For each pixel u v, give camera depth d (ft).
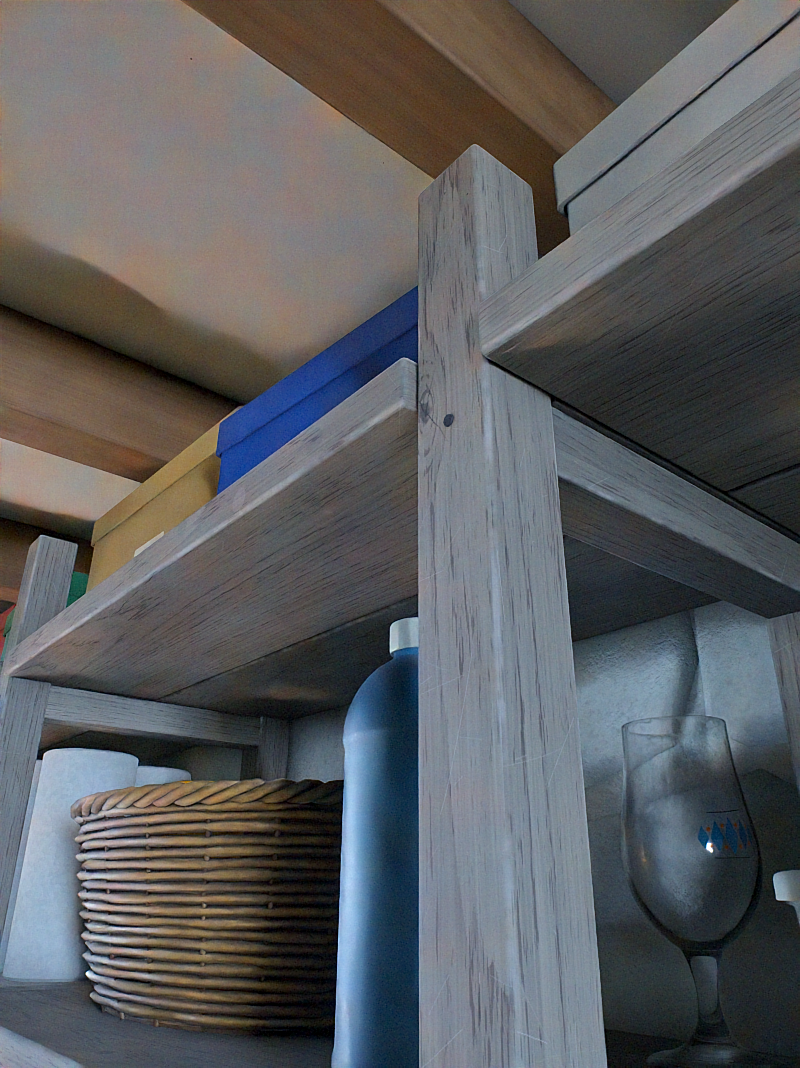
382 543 1.530
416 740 1.316
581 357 0.995
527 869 0.769
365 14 1.331
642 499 1.165
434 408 1.063
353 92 1.462
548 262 0.934
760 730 1.704
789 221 0.790
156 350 2.744
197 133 1.953
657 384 1.046
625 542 1.244
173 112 1.900
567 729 0.876
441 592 0.945
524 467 0.985
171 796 1.712
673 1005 1.680
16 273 2.402
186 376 2.882
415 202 2.146
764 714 1.702
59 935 2.549
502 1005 0.714
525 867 0.768
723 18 1.000
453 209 1.169
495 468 0.946
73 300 2.512
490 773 0.804
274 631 2.052
